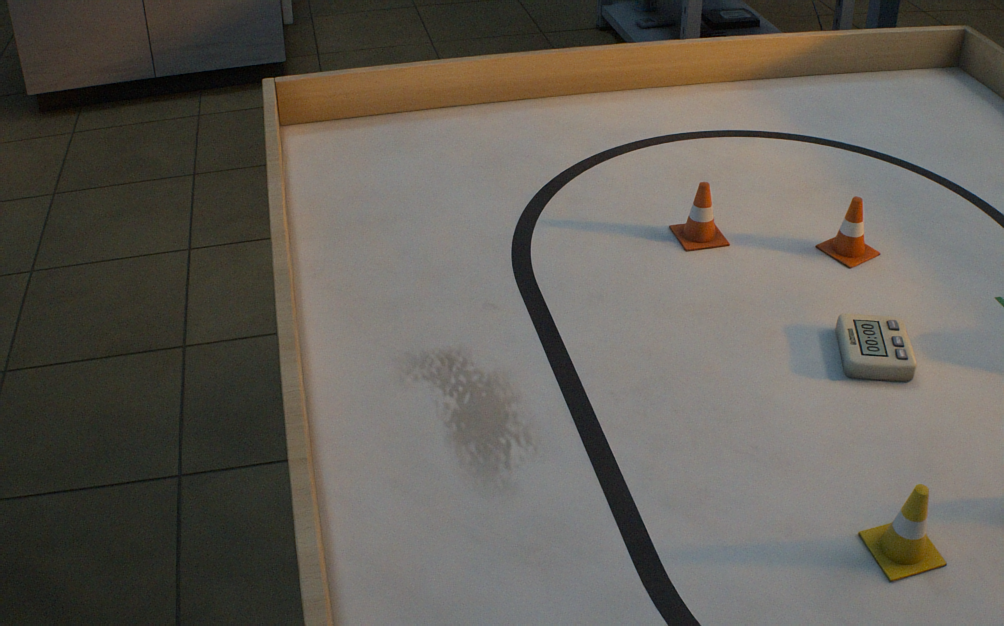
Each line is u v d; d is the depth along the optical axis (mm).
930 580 683
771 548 712
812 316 939
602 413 831
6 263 2015
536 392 852
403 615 665
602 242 1042
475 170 1167
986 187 1148
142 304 1896
